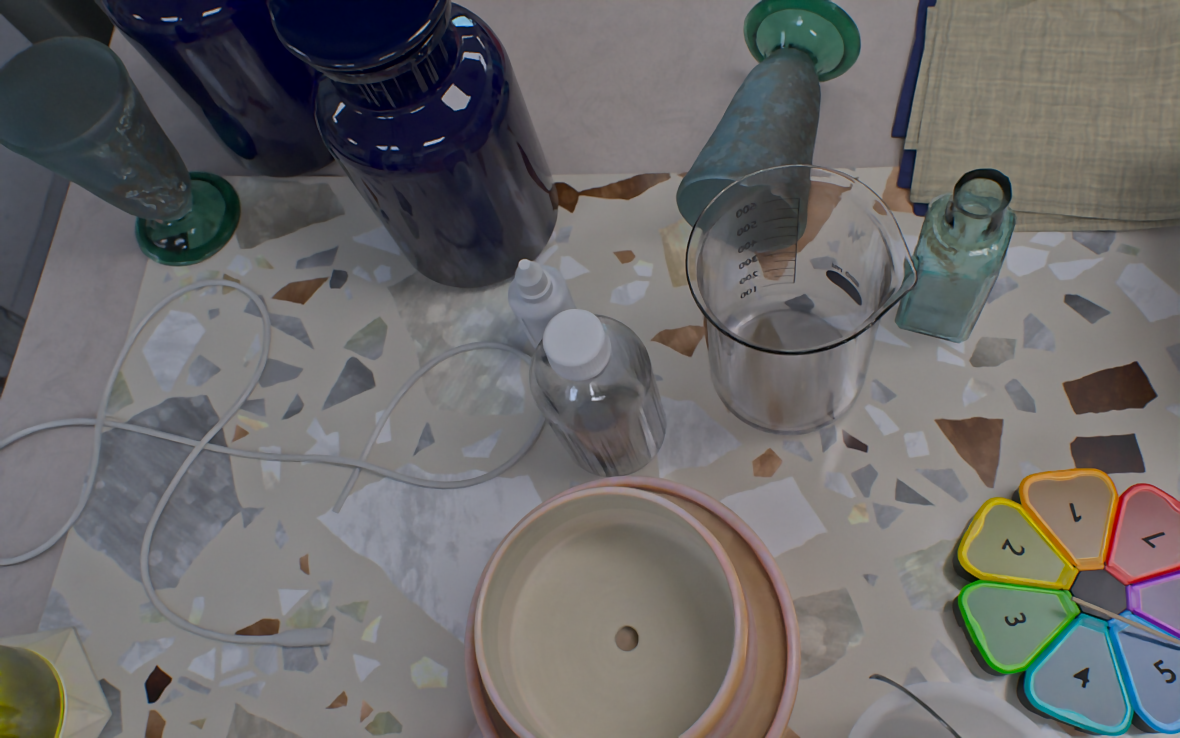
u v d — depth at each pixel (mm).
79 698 554
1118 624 472
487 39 505
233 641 558
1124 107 585
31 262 1462
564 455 570
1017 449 530
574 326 449
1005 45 613
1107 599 475
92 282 671
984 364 549
